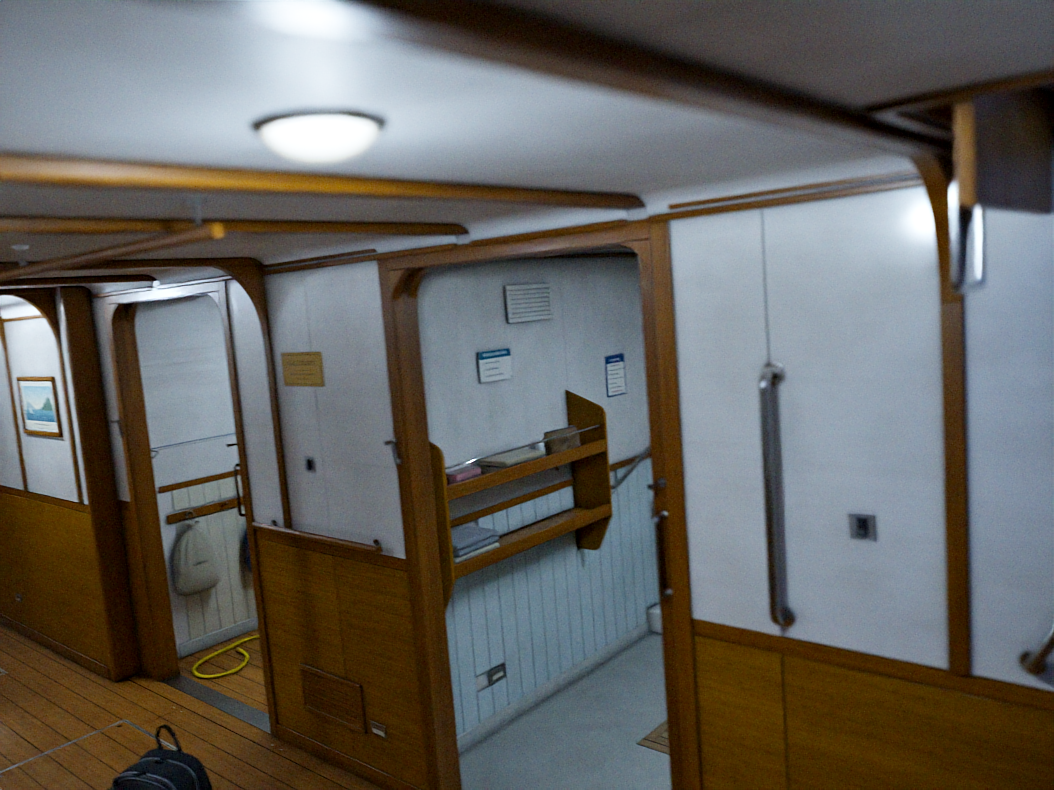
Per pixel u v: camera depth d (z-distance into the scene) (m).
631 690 3.958
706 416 2.192
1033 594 1.759
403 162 1.411
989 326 1.744
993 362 1.749
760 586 2.158
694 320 2.177
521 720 3.758
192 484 4.804
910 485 1.888
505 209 2.287
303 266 3.171
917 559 1.900
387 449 3.027
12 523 5.186
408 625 3.086
